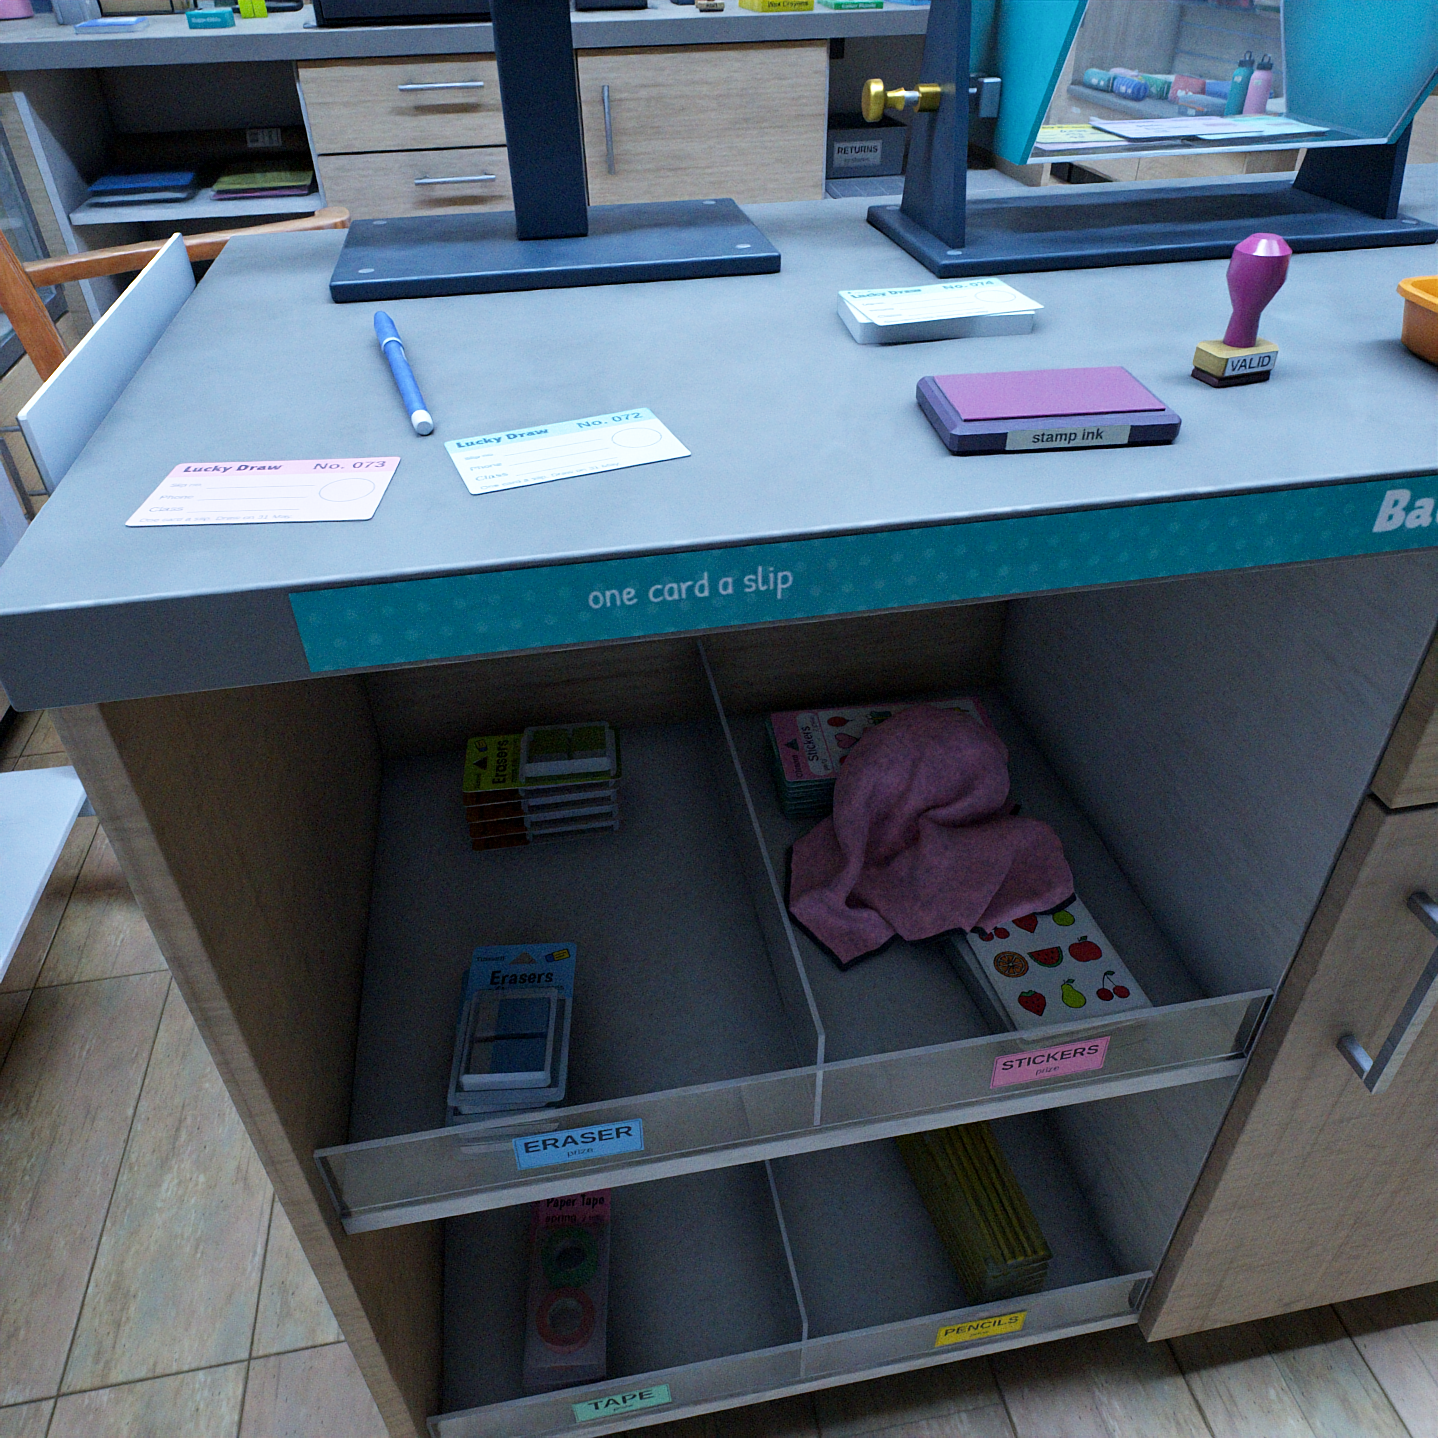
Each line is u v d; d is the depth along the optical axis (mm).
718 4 2105
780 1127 698
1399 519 441
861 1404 991
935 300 575
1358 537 443
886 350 547
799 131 2196
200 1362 1029
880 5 2107
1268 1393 992
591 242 680
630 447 455
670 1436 973
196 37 1919
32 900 1189
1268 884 687
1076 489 418
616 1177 681
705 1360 921
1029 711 1012
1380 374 509
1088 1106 991
